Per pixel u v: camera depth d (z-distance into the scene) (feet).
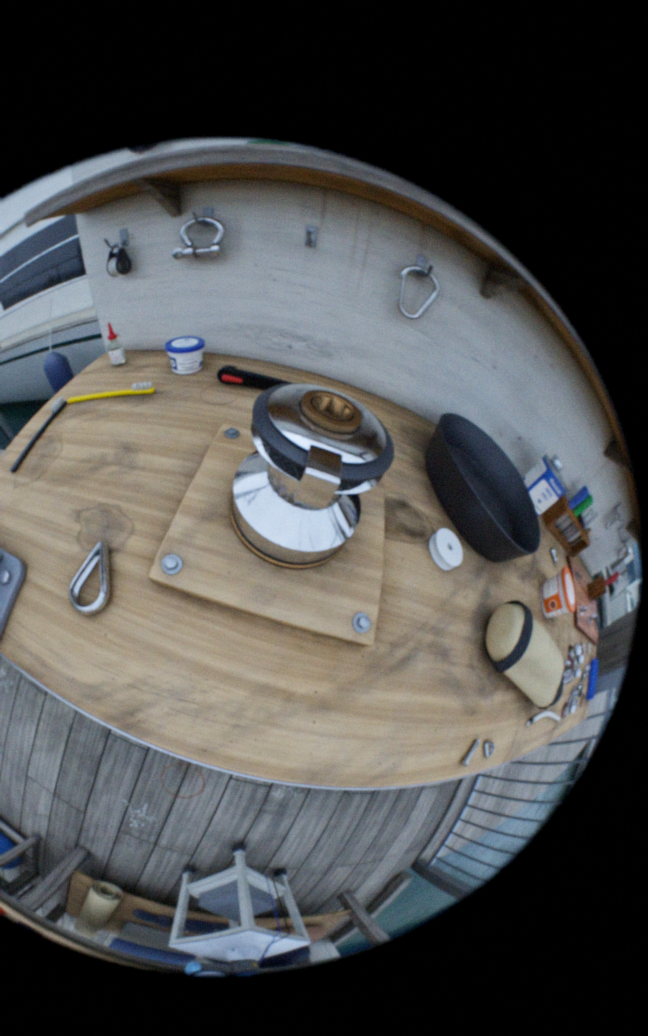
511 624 0.597
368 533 0.902
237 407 1.270
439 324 0.704
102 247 0.717
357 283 0.750
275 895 1.298
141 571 0.912
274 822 2.470
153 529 0.977
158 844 2.246
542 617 0.765
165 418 1.235
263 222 0.532
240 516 0.798
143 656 0.799
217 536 0.892
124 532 0.973
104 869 1.802
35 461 1.152
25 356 4.510
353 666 0.779
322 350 1.285
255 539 0.799
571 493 0.712
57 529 0.982
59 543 0.956
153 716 0.722
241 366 1.472
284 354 1.415
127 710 0.726
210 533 0.897
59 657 0.783
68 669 0.768
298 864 1.999
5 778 2.399
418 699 0.710
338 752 0.661
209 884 1.476
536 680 0.487
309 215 0.405
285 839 2.299
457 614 0.830
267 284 0.960
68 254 2.555
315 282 0.852
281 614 0.790
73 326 3.611
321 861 1.976
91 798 2.542
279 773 0.643
